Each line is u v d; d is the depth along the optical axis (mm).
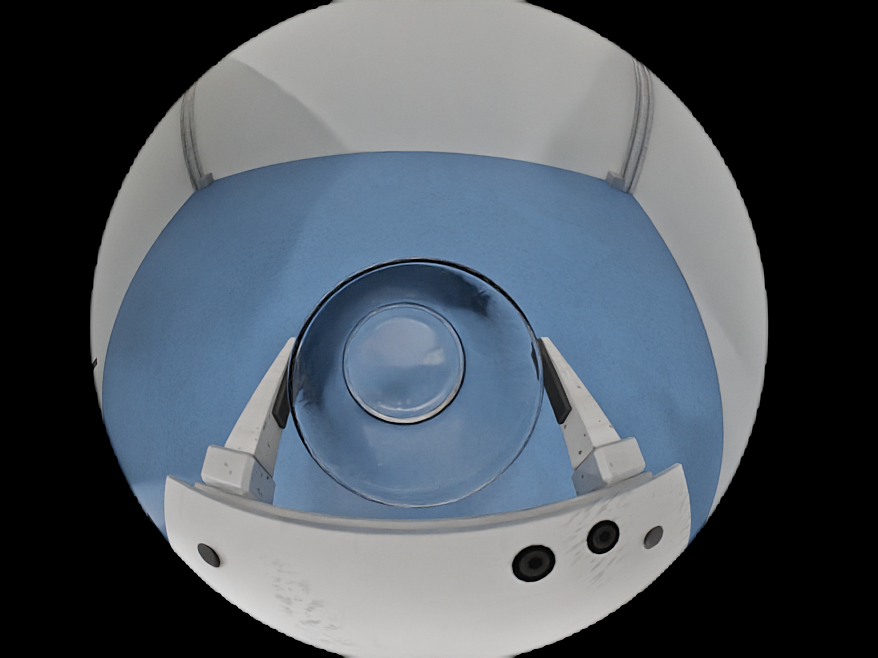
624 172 573
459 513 240
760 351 148
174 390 294
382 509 242
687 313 376
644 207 555
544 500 243
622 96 390
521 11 235
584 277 408
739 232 197
